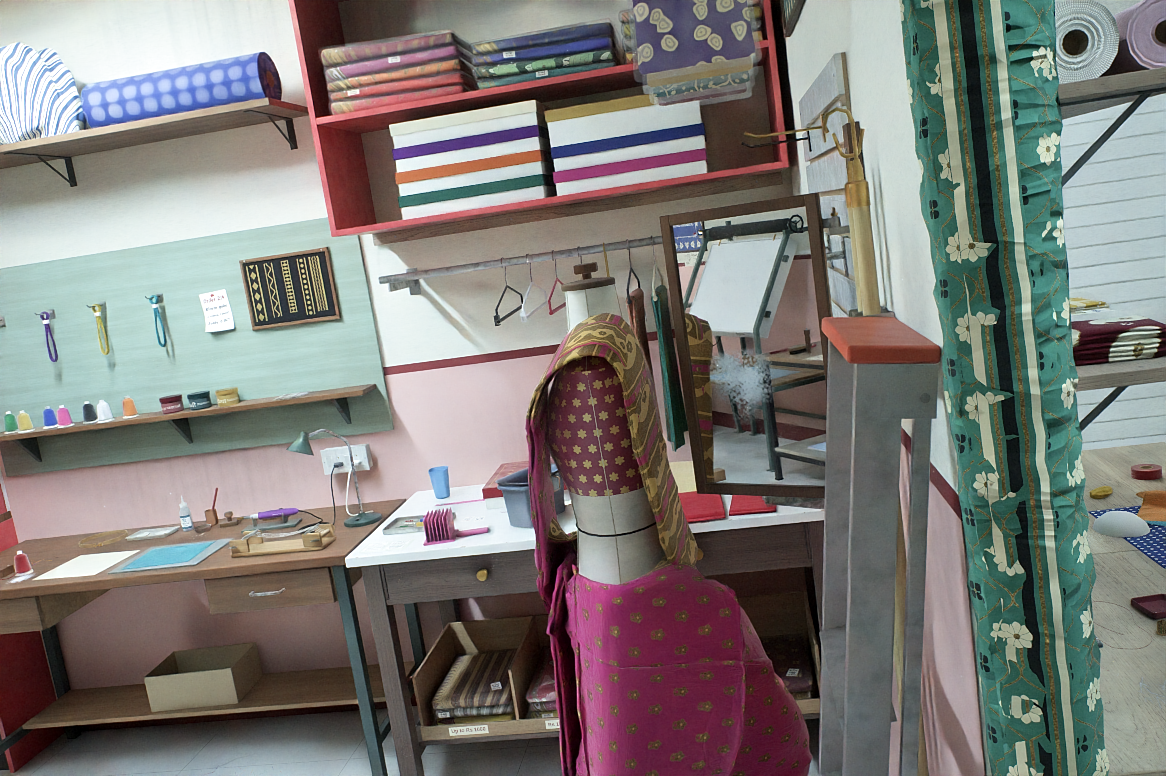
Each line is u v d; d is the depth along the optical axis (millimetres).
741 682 1856
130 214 3527
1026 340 1030
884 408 1195
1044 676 1094
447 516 2888
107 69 3448
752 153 3214
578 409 1842
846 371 1482
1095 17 1188
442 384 3483
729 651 1857
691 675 1838
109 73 3450
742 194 3240
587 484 1893
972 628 1204
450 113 3196
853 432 1209
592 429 1845
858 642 1251
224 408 3444
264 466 3624
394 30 3297
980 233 1032
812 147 2212
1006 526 1079
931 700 1598
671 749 1846
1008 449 1065
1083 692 1098
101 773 3548
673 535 1898
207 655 3725
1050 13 1031
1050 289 1049
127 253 3535
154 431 3639
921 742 1604
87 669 3867
